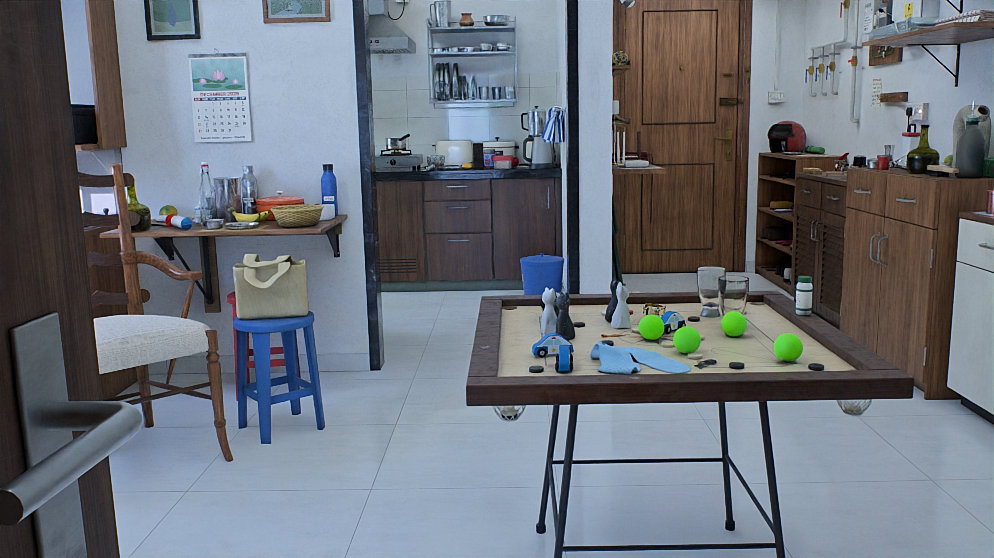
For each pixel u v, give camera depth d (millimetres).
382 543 2384
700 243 6418
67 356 498
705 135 6276
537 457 2974
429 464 2932
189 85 3843
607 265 3967
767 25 6125
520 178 5765
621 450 3020
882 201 3810
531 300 2418
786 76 6186
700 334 2063
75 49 3820
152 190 3929
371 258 3966
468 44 6173
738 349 1923
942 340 3428
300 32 3797
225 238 3965
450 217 5817
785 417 3314
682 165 6317
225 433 2981
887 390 1624
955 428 3154
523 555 2302
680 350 1886
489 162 5894
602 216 3927
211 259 3961
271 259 3980
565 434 3186
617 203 6352
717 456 2947
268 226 3526
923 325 3444
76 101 3861
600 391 1631
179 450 3101
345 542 2393
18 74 454
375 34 5737
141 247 3977
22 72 457
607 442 3098
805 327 2058
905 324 3605
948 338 3426
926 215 3402
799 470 2814
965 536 2345
